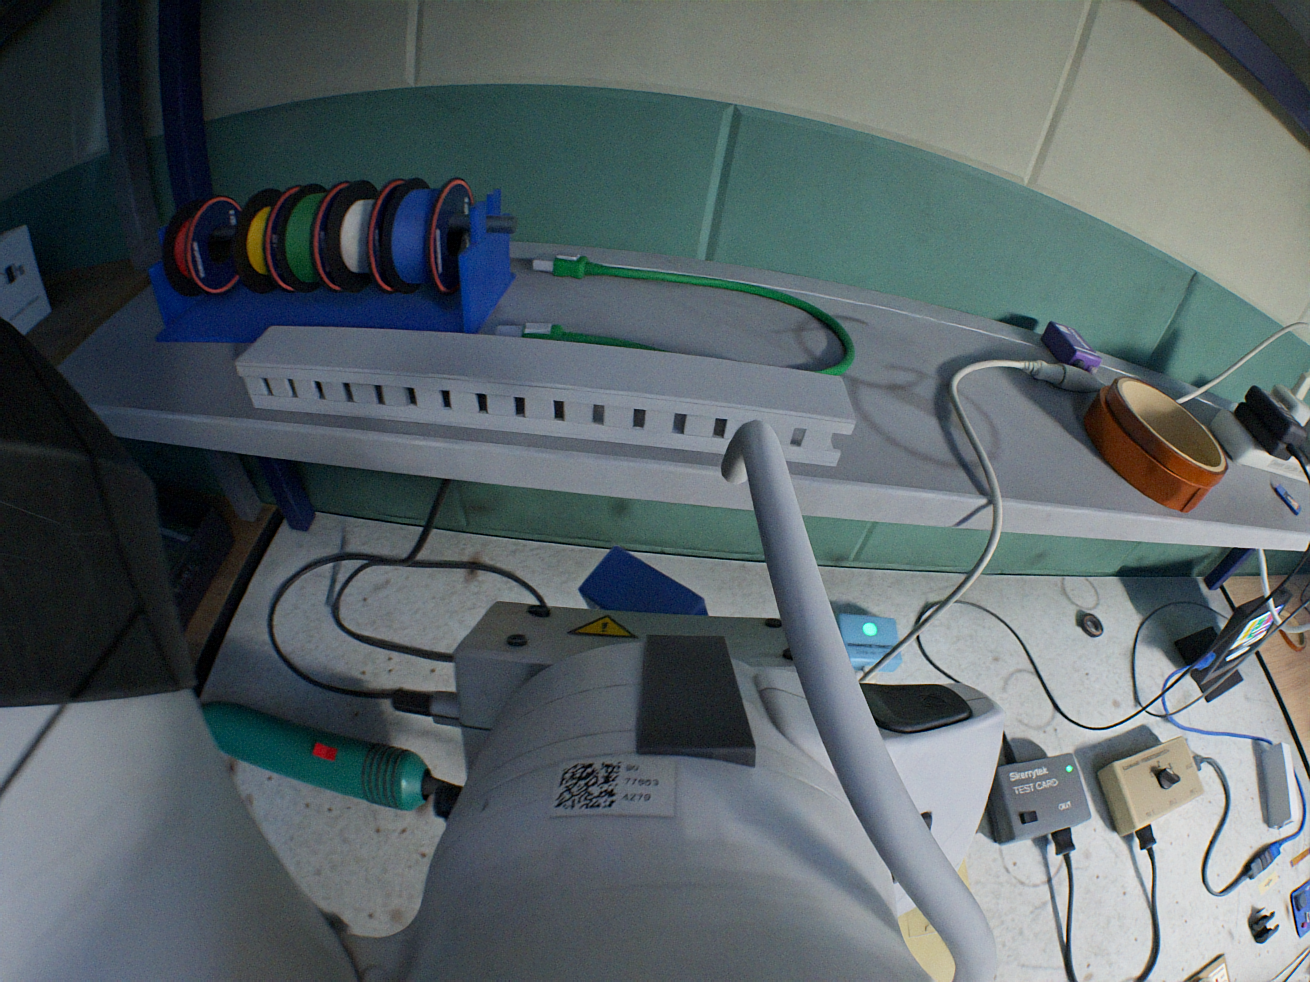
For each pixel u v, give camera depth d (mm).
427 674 387
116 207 208
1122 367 380
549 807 64
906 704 121
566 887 51
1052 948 297
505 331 214
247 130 218
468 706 139
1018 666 513
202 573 351
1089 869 352
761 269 336
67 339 157
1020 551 587
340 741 271
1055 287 360
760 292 302
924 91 265
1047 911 323
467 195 214
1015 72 252
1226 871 337
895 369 274
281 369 151
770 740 89
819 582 69
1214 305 364
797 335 278
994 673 502
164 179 214
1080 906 325
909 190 311
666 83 259
